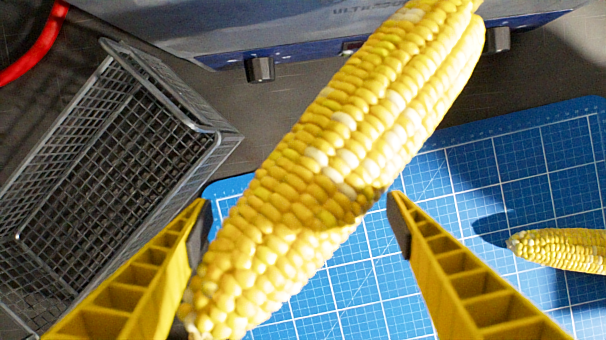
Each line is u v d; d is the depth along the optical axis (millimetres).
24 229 460
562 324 441
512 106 422
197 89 434
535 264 435
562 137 420
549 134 420
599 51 412
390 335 451
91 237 457
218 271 135
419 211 138
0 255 424
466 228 434
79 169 449
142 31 245
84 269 462
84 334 96
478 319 94
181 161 443
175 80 404
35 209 451
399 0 245
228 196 442
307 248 137
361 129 145
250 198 142
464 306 91
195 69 432
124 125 442
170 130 440
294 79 428
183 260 126
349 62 165
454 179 429
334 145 143
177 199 401
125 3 195
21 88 442
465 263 113
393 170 153
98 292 100
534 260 405
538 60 416
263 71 358
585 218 428
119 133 443
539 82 418
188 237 130
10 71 427
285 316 454
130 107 439
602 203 425
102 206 453
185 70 432
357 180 142
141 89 432
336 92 152
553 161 423
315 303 451
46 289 466
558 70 416
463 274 102
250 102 433
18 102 444
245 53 337
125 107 439
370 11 261
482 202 431
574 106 416
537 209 429
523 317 92
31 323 472
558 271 435
